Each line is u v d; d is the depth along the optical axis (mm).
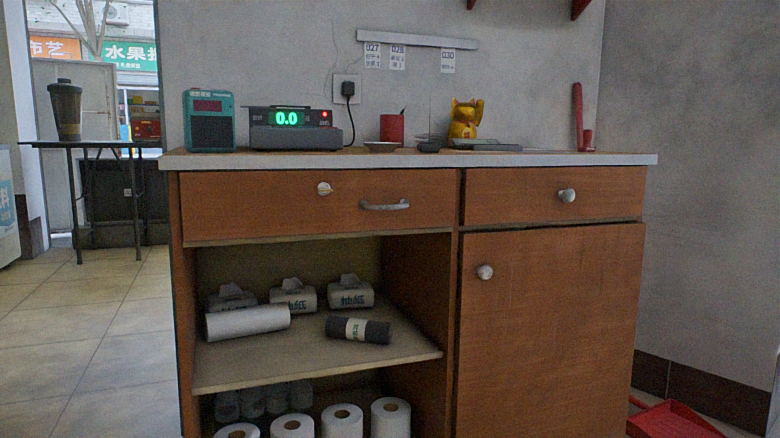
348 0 1418
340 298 1407
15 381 1766
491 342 1149
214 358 1101
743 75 1436
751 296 1477
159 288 2829
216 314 1182
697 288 1585
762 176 1427
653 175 1650
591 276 1217
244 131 1382
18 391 1699
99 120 4064
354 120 1482
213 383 992
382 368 1611
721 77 1477
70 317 2375
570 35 1685
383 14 1458
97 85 3983
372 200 992
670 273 1642
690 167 1564
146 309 2494
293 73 1400
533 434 1239
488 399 1173
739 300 1502
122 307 2518
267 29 1358
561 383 1242
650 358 1720
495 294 1130
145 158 3765
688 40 1532
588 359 1260
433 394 1222
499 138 1659
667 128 1603
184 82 1310
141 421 1533
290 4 1367
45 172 3973
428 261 1214
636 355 1755
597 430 1313
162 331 2223
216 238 902
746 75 1430
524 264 1143
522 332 1174
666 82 1591
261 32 1354
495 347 1155
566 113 1733
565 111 1730
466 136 1474
